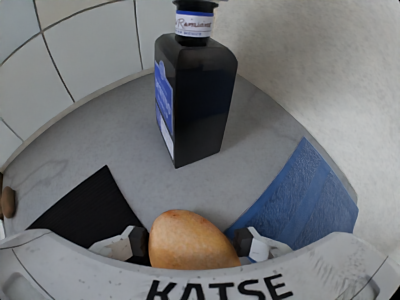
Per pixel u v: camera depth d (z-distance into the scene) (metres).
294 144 0.200
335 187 0.153
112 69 0.203
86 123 0.187
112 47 0.172
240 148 0.186
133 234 0.077
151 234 0.080
